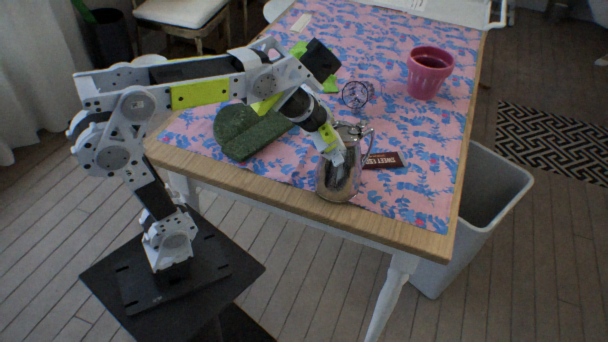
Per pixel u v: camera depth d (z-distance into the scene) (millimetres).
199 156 1035
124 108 516
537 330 1580
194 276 830
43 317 1482
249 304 1572
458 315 1601
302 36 1529
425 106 1260
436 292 1587
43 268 1619
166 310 793
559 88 2873
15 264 1623
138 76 570
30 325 1458
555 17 3611
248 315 1525
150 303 790
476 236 1304
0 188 1889
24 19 1807
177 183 1142
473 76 1409
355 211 942
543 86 2884
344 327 1535
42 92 1963
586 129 2538
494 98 2723
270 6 2481
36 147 2095
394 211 949
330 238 1820
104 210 1842
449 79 1384
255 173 1006
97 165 552
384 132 1154
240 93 610
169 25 2239
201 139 1080
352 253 1771
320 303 1596
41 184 1923
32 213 1803
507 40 3357
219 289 832
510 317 1611
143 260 855
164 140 1067
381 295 1167
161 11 2239
